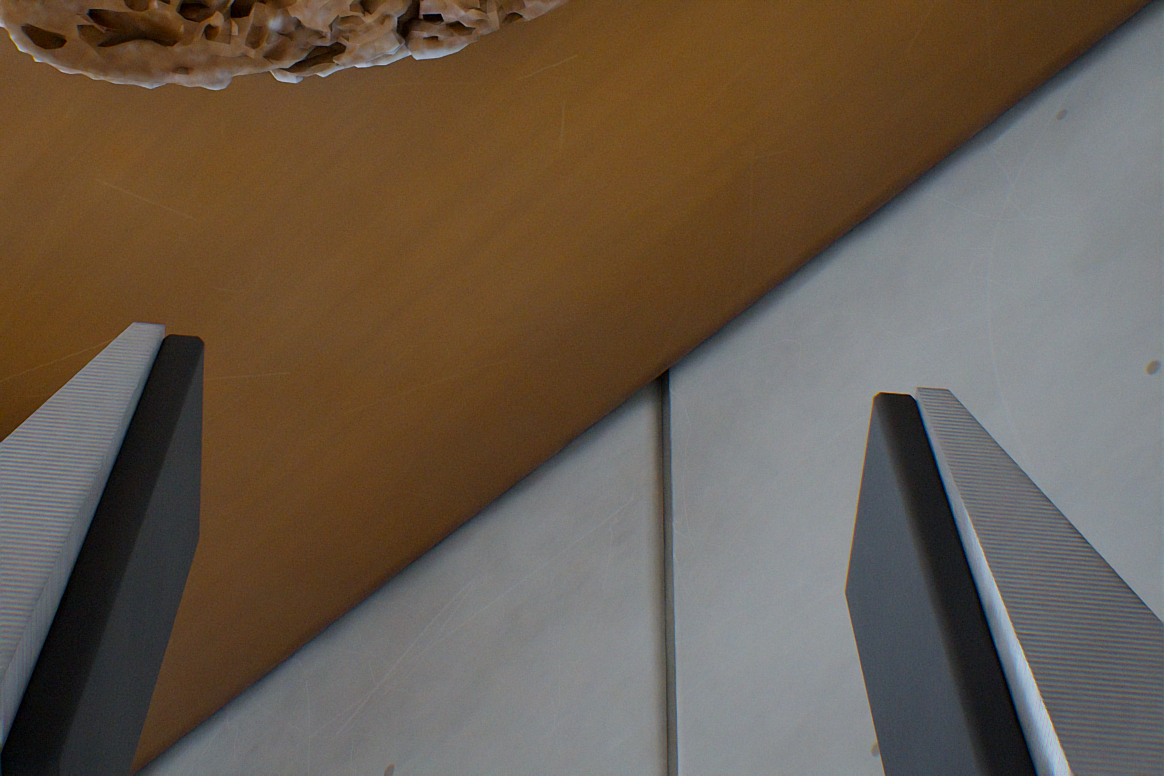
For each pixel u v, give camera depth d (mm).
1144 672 77
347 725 402
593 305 366
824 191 347
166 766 454
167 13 320
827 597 310
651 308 365
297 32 320
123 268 368
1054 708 75
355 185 353
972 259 329
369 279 365
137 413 95
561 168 348
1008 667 80
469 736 366
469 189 352
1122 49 328
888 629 93
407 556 408
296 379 381
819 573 315
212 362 380
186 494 100
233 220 359
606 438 386
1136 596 83
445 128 345
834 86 335
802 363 349
